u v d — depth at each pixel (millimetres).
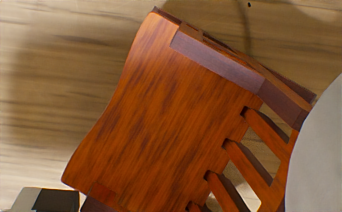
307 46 221
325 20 219
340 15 218
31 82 227
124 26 222
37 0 222
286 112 161
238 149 188
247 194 230
